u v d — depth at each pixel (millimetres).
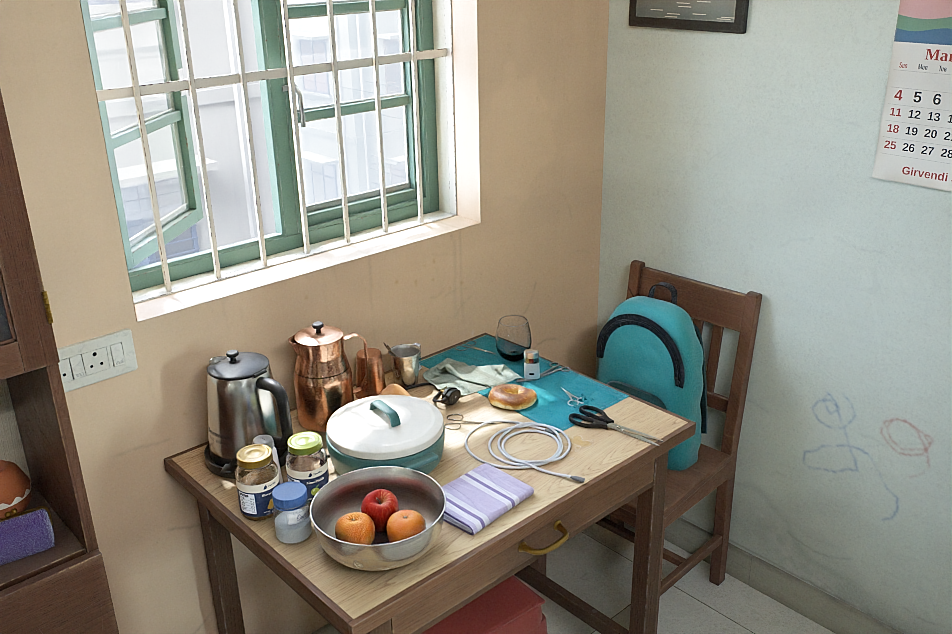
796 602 2450
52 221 1573
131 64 1684
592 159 2512
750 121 2169
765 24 2073
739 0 2087
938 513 2086
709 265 2373
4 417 1591
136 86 1702
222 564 1943
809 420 2276
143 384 1776
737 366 2323
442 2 2166
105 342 1691
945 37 1793
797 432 2312
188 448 1886
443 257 2230
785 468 2370
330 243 2154
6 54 1453
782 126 2111
